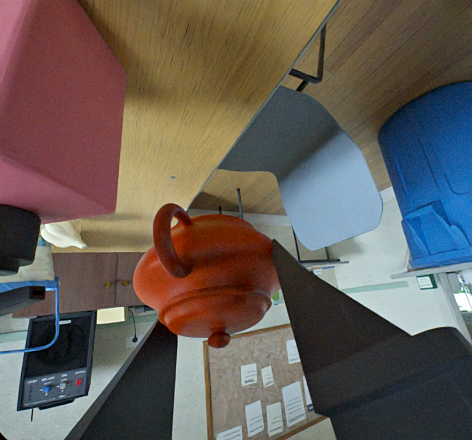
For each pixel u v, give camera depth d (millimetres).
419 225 1180
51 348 1268
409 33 928
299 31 181
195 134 277
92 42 153
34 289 101
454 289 2192
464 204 1025
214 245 102
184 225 112
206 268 103
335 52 969
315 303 63
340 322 53
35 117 104
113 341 1691
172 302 104
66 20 132
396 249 2349
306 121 703
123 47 176
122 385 104
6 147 90
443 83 1194
